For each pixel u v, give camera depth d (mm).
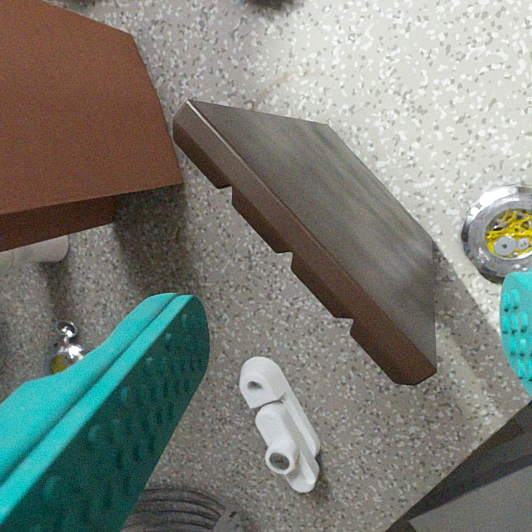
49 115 207
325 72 259
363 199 189
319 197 139
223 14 269
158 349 73
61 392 58
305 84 265
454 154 249
